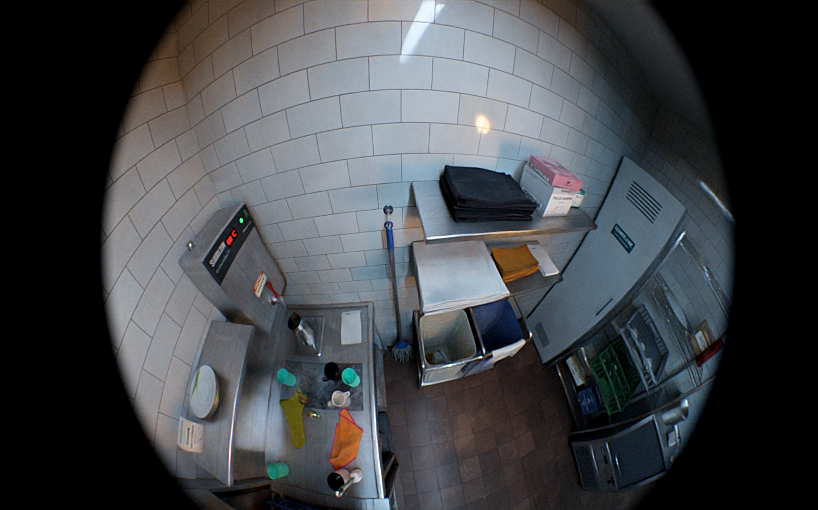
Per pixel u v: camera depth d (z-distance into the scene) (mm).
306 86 381
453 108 511
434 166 639
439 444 1122
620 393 627
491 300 711
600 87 410
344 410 676
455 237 463
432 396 1427
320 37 299
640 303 768
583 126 550
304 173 557
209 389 236
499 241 952
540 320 1650
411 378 1542
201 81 194
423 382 1458
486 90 476
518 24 315
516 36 345
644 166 653
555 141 604
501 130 572
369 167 601
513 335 1211
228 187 481
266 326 587
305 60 330
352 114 476
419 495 799
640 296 775
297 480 378
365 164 591
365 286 1008
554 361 1412
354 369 831
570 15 240
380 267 928
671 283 471
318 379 763
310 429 578
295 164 527
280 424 549
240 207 481
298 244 746
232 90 284
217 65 200
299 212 649
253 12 157
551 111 518
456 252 804
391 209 717
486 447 1068
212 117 297
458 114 526
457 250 812
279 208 613
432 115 520
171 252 242
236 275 449
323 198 637
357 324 1001
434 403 1382
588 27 246
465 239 473
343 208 683
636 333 617
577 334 1126
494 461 966
